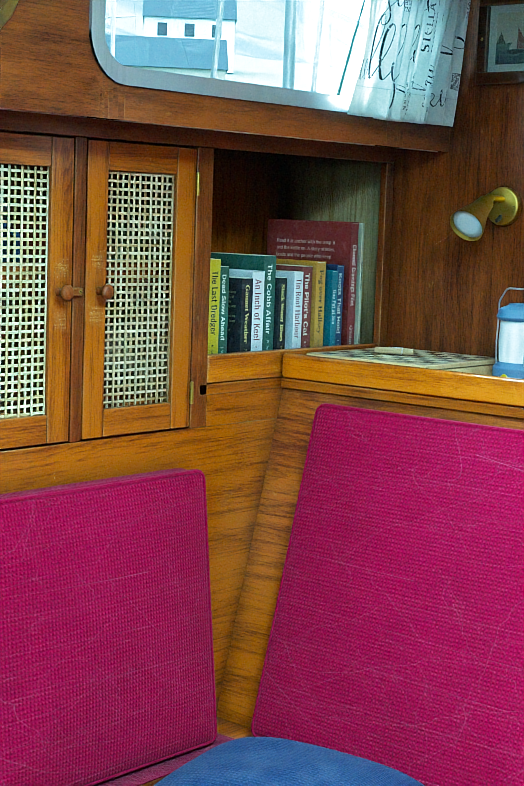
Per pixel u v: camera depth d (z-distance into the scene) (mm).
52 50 2091
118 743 2357
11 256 2237
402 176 2922
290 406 2718
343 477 2533
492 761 2265
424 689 2353
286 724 2513
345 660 2454
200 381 2568
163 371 2611
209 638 2526
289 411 2717
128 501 2378
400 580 2416
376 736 2399
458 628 2335
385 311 2955
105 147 2347
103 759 2336
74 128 2295
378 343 2951
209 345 2624
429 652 2358
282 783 2074
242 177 3017
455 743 2307
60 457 2342
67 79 2117
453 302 2866
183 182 2487
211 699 2529
